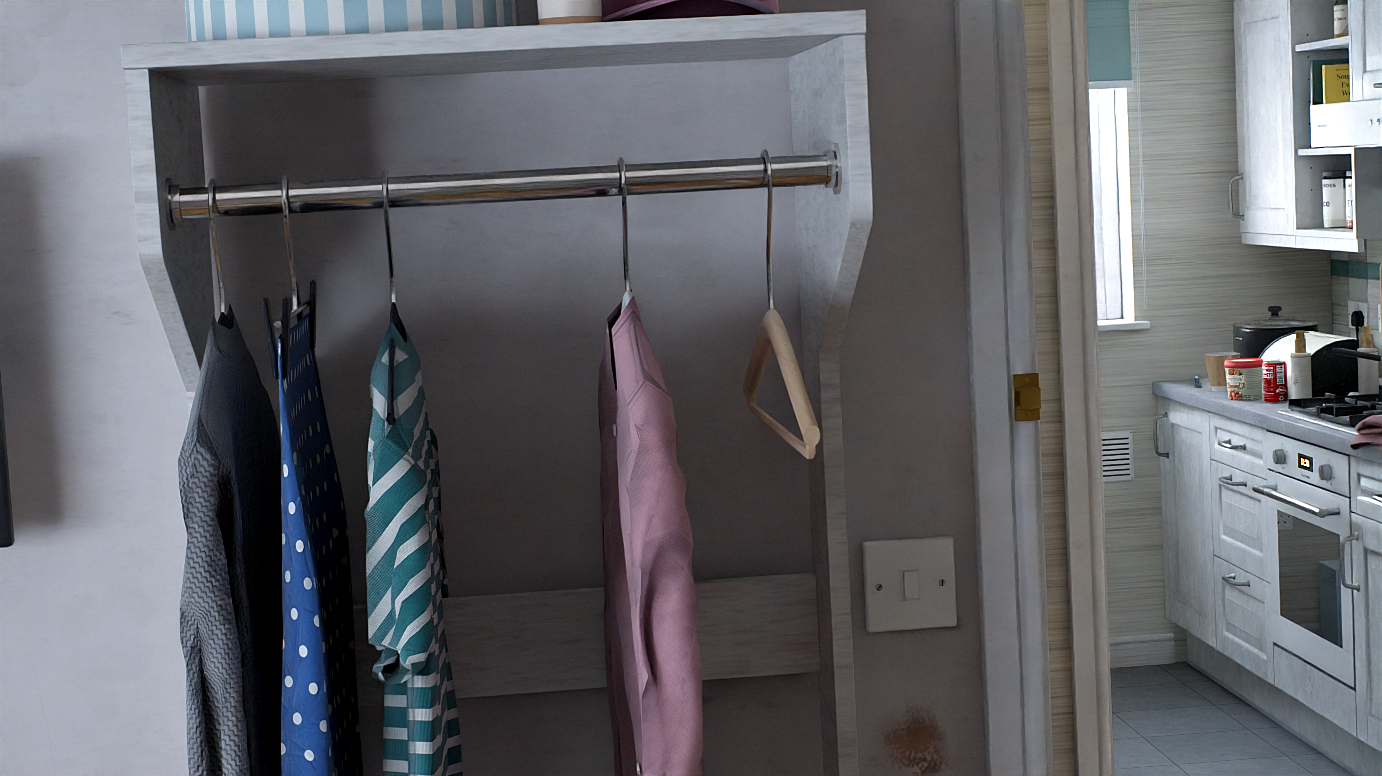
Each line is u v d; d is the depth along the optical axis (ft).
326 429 6.537
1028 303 6.971
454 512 6.901
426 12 5.805
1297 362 20.964
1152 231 23.778
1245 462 21.231
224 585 5.245
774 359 6.951
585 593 6.843
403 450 5.336
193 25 5.970
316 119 6.755
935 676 7.090
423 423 6.112
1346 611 18.896
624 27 5.711
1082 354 12.044
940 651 7.084
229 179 6.748
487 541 6.919
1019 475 7.012
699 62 6.846
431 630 5.288
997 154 6.901
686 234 6.890
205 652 5.267
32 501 6.780
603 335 6.895
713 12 6.073
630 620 6.166
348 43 5.650
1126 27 23.486
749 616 6.896
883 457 7.011
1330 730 20.096
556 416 6.904
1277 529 20.445
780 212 6.911
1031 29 11.891
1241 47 23.233
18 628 6.810
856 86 5.812
